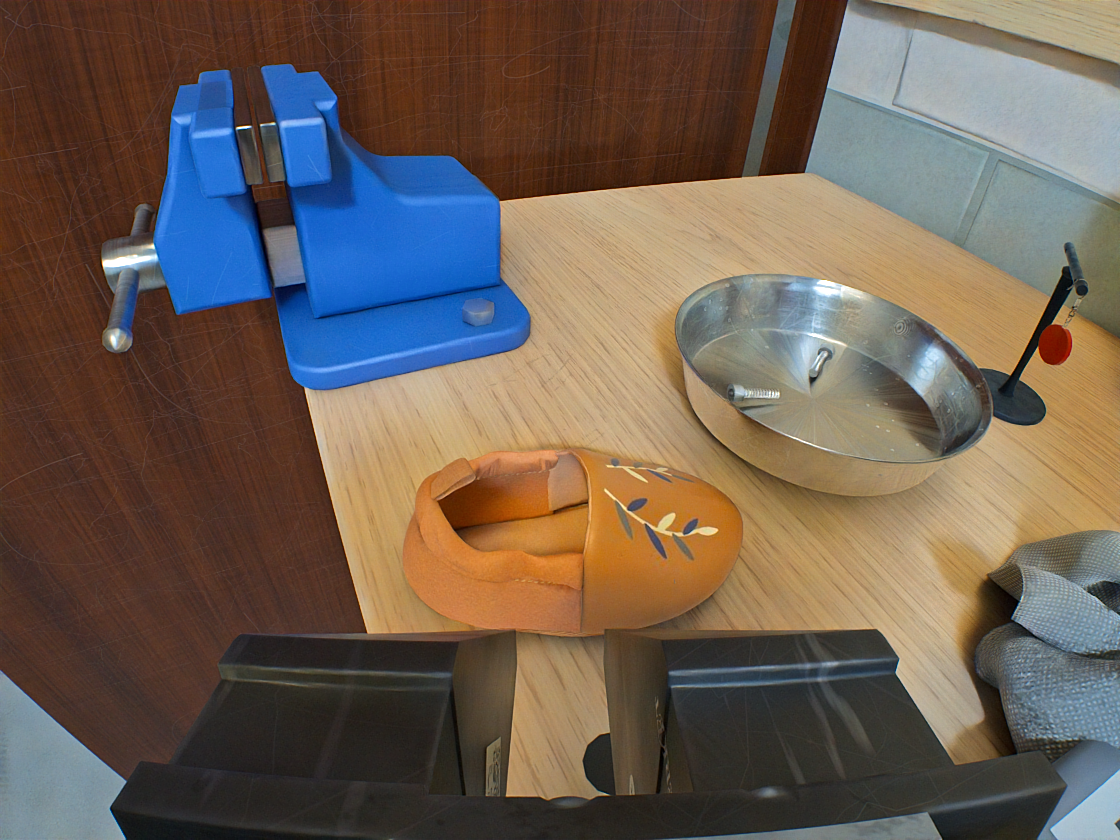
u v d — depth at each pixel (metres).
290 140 0.231
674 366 0.330
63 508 0.522
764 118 1.823
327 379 0.288
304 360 0.289
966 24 0.454
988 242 0.492
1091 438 0.305
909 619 0.212
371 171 0.286
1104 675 0.152
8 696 0.920
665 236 0.469
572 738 0.174
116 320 0.241
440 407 0.290
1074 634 0.168
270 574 0.701
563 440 0.278
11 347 0.425
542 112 0.537
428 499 0.180
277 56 0.411
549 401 0.299
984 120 0.466
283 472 0.627
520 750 0.170
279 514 0.657
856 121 0.583
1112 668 0.152
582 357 0.331
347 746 0.053
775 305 0.339
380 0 0.422
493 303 0.327
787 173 0.670
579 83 0.537
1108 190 0.392
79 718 0.680
